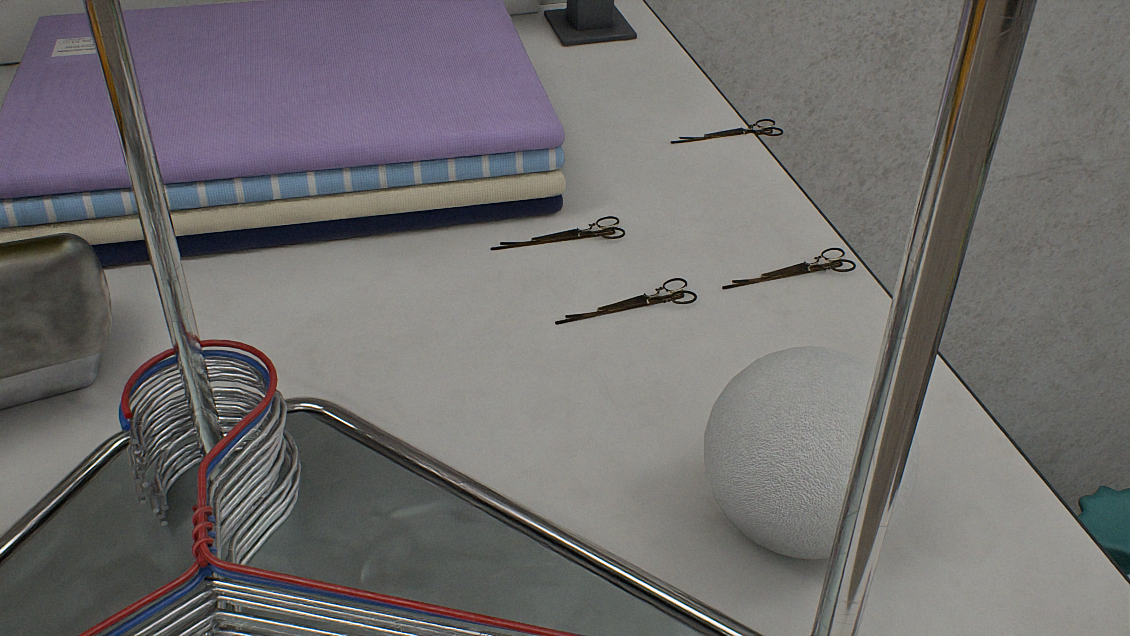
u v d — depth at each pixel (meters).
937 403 0.447
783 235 0.539
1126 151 1.002
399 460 0.411
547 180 0.529
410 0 0.640
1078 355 1.160
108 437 0.424
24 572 0.361
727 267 0.517
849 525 0.196
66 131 0.505
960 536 0.393
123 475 0.395
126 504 0.385
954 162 0.149
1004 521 0.398
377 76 0.556
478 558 0.369
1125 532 0.982
